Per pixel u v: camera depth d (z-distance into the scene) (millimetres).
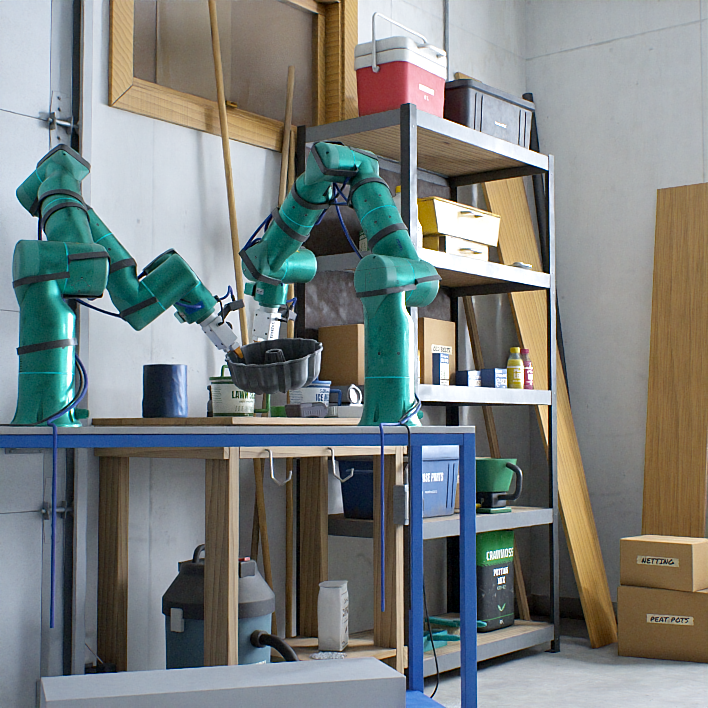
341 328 3983
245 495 3858
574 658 4244
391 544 3587
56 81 3259
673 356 4783
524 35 5425
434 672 3744
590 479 5113
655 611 4235
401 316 2876
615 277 5087
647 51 5047
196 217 3736
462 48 5005
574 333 5197
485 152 4345
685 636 4185
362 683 2724
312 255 3400
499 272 4155
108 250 2984
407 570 3677
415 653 3067
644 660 4206
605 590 4598
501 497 4150
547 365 4467
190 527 3660
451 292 4752
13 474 3100
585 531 4613
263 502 3779
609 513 5049
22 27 3179
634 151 5061
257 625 3232
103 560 3317
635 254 5034
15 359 3118
